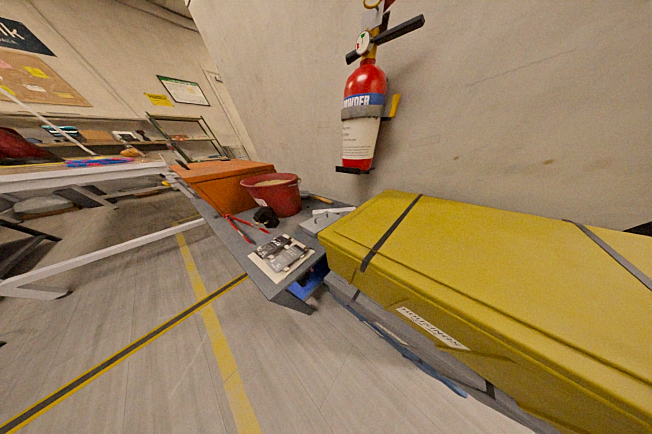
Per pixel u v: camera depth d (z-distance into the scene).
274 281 0.240
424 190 0.344
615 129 0.163
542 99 0.178
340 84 0.306
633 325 0.088
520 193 0.245
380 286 0.179
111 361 0.431
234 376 0.398
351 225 0.201
